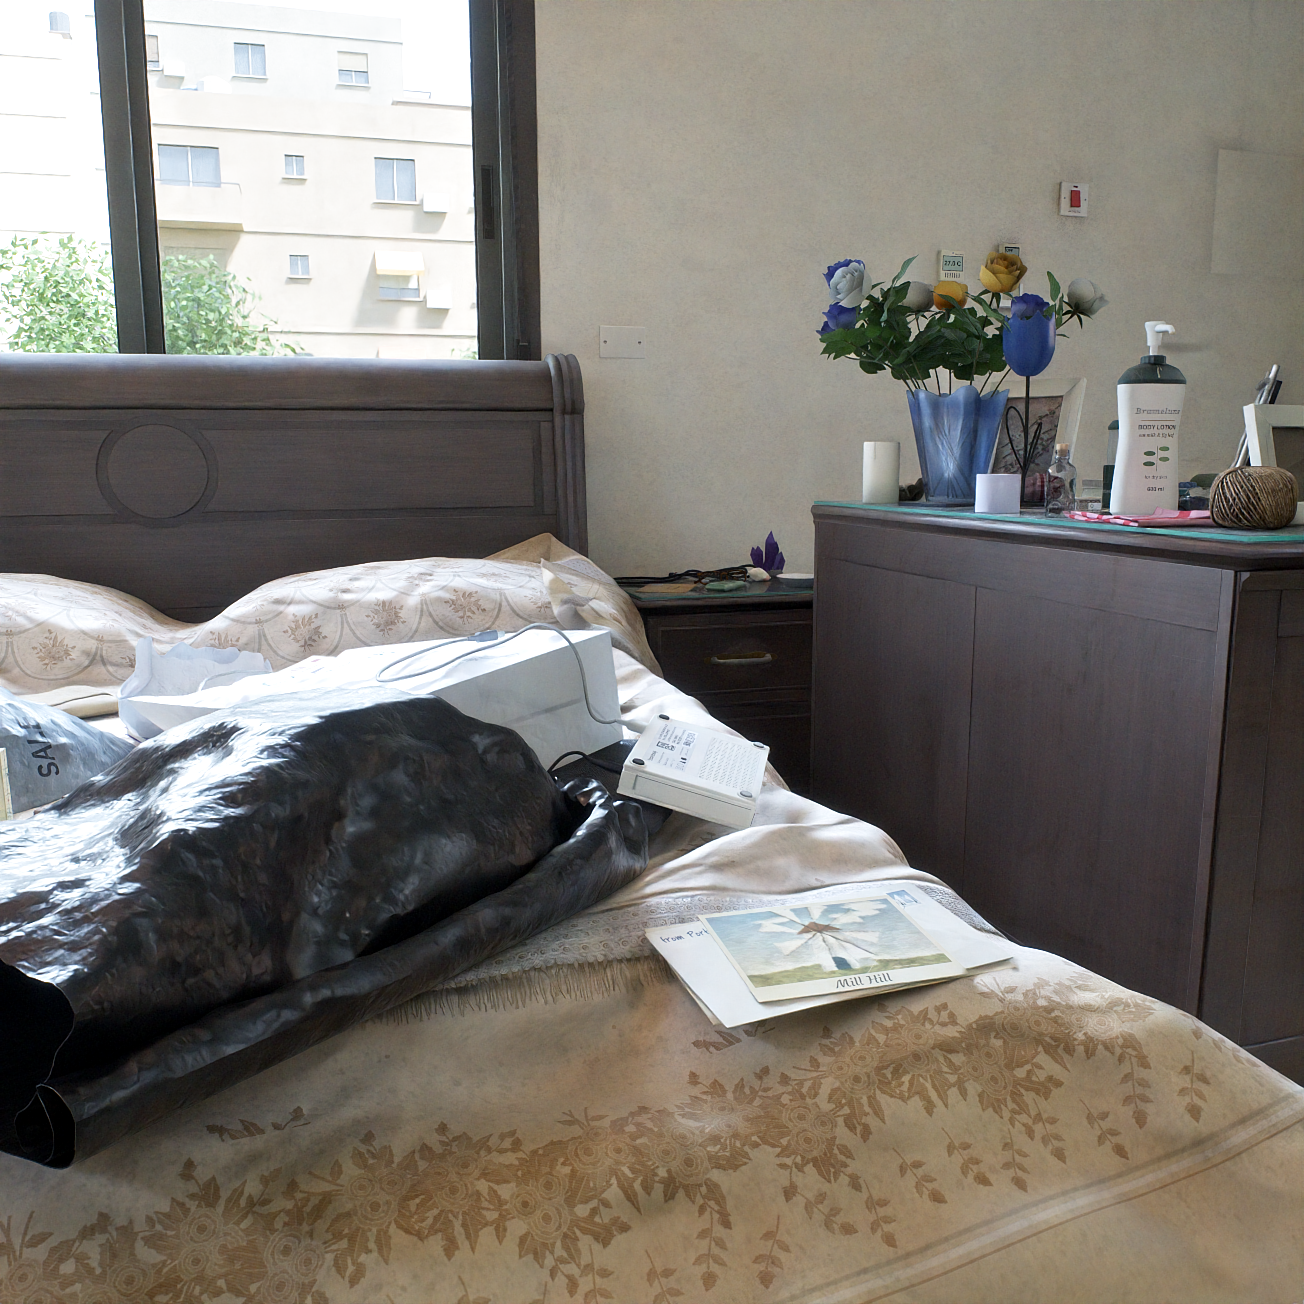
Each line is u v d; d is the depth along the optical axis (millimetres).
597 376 2719
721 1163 599
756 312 2808
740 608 2498
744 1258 566
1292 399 3325
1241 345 3242
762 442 2868
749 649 2524
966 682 1731
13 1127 495
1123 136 3024
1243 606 1213
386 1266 528
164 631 2047
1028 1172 623
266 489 2380
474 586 2026
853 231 2847
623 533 2801
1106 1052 673
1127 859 1399
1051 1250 584
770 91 2728
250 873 573
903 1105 639
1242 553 1197
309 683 1154
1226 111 3104
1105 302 2076
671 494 2820
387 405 2426
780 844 898
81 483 2277
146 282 2453
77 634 1836
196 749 705
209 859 555
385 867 648
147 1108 464
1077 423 2140
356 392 2411
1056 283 2080
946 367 2151
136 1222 527
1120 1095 657
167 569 2335
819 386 2888
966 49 2855
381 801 675
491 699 1116
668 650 2469
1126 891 1404
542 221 2624
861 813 2101
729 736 1196
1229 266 3187
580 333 2691
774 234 2789
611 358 2722
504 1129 610
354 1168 566
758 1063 670
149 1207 534
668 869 842
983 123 2901
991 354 2092
